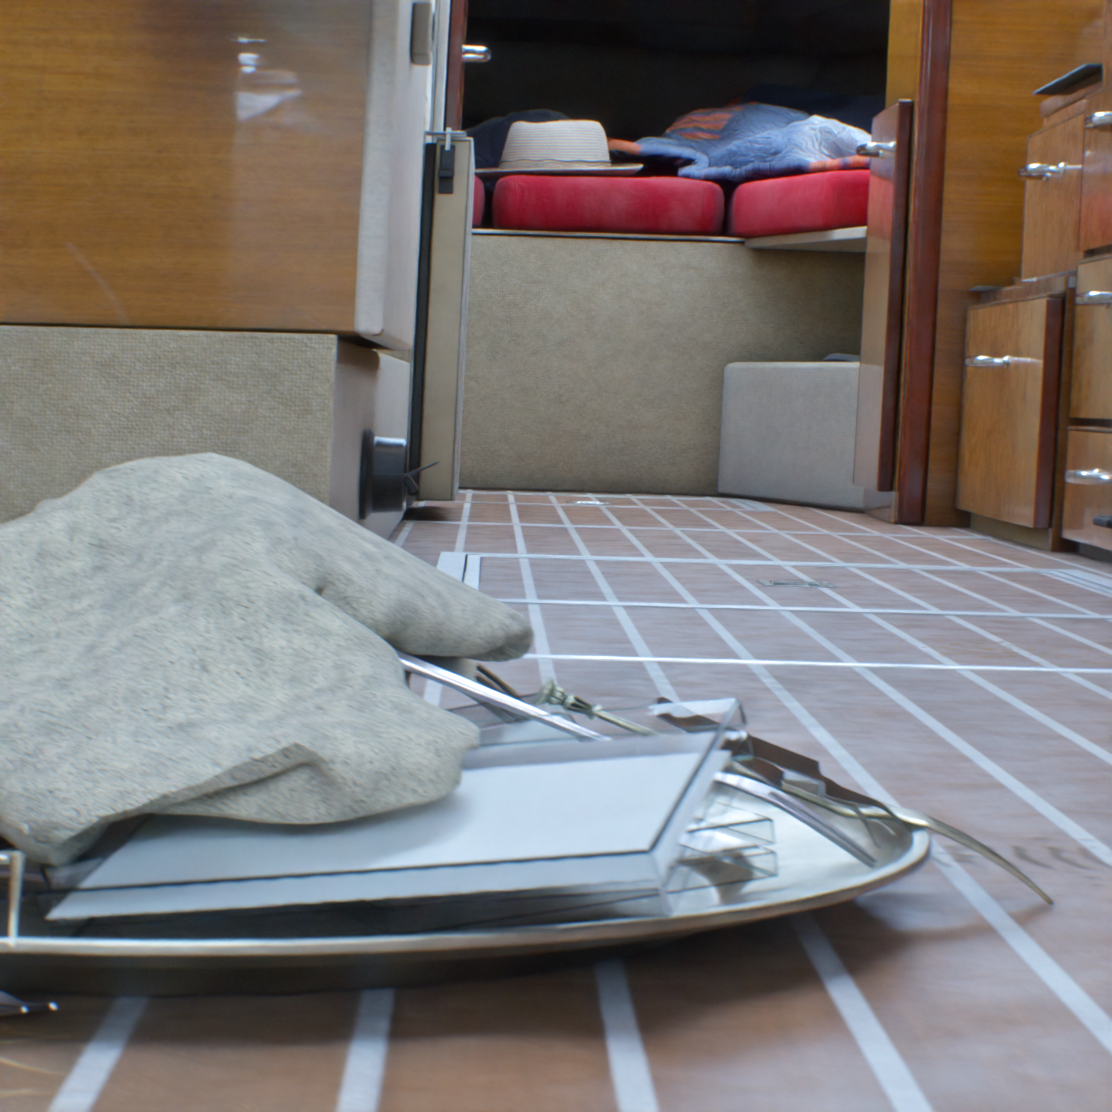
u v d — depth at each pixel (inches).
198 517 32.80
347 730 28.36
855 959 31.41
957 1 141.21
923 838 33.70
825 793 33.04
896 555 115.15
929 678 64.02
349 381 74.80
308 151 67.68
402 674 30.35
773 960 31.24
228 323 67.96
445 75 153.54
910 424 142.69
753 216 172.28
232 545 31.19
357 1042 26.68
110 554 32.93
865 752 50.16
